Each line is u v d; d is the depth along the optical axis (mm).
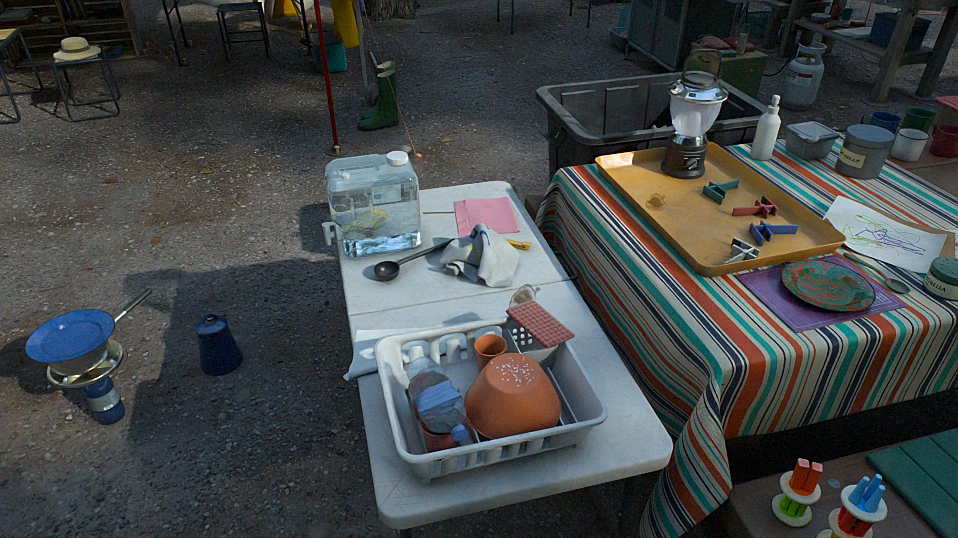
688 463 1403
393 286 1768
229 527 2033
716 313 1458
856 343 1399
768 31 5853
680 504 1431
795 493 1339
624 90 2490
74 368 2140
